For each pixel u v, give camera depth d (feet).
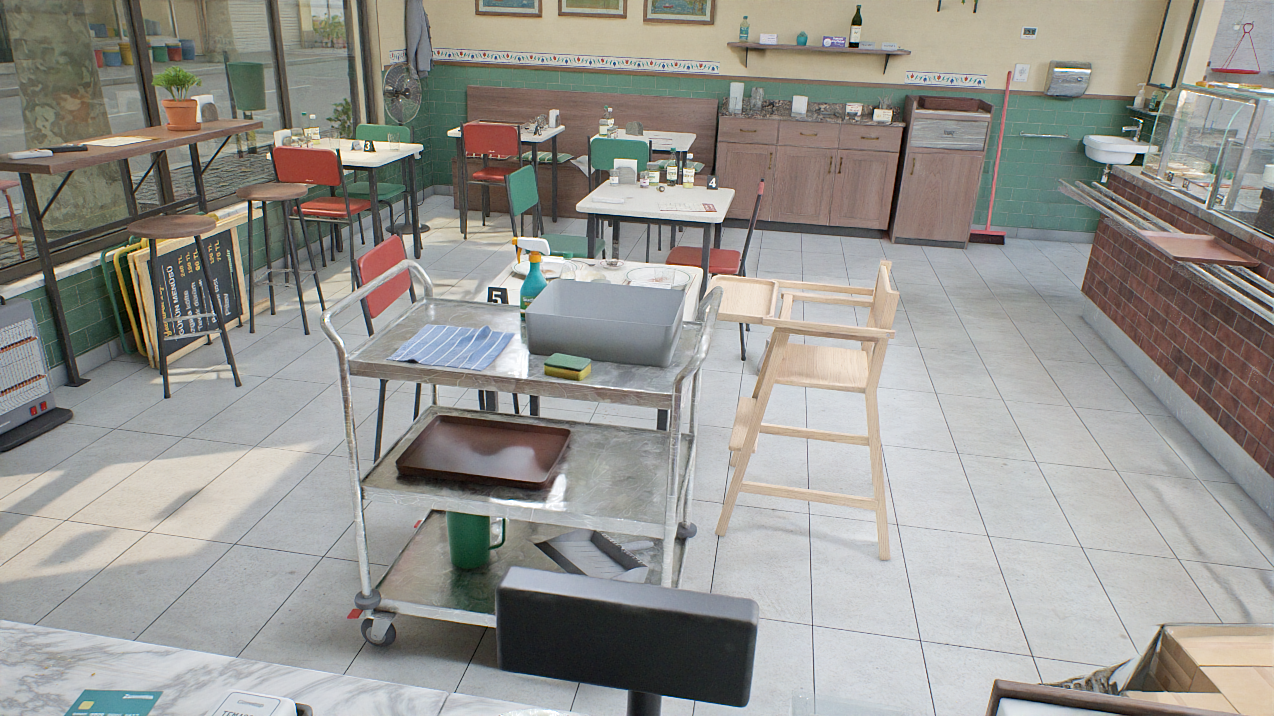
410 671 7.342
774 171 21.671
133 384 12.392
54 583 8.239
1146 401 13.172
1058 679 7.544
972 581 8.807
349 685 3.128
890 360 14.339
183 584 8.296
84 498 9.612
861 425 12.041
